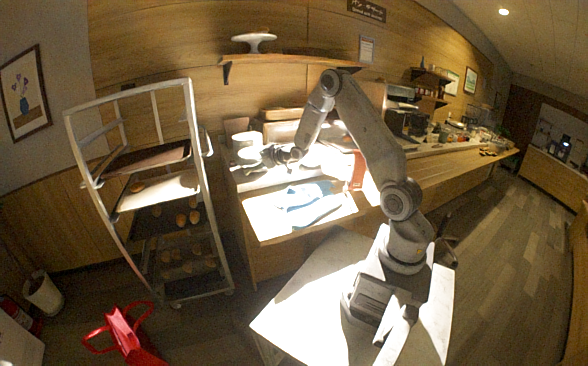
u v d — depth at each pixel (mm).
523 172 2985
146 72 916
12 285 640
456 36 1608
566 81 1240
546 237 1484
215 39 984
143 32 777
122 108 953
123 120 927
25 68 445
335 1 1075
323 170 918
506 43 1604
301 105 1449
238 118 1252
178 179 997
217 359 930
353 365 405
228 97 1218
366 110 377
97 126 920
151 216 1008
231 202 1324
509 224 1805
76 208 1063
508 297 1028
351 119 411
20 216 793
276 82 1287
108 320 781
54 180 890
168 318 1111
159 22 786
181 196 857
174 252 1191
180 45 920
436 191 1784
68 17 470
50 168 842
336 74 388
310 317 531
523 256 1337
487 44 1899
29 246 913
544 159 2386
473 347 815
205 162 1381
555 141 2115
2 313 366
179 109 1125
